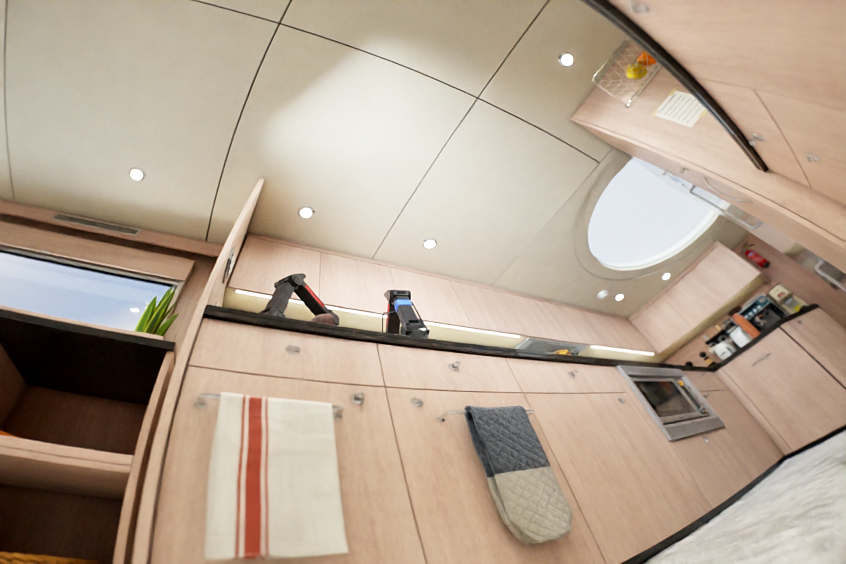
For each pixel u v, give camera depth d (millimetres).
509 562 561
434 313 1856
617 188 2119
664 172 1406
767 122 512
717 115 623
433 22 1149
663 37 446
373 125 1464
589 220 2154
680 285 2784
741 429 1521
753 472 1200
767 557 359
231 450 516
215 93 1195
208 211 1602
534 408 1024
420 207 1852
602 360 1453
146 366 845
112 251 1399
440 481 688
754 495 973
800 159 556
